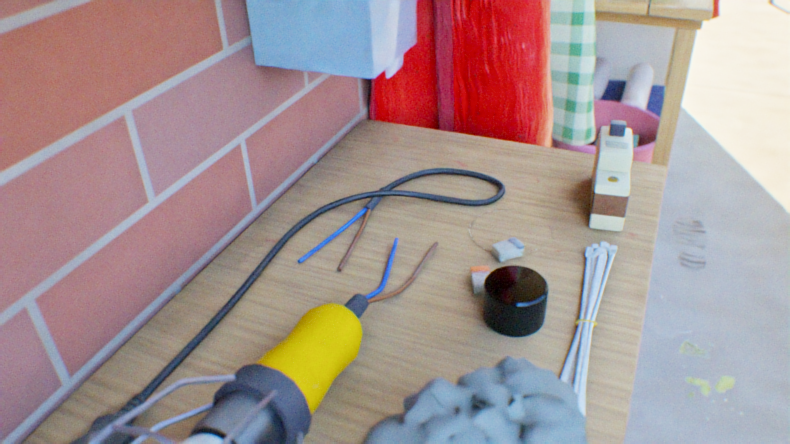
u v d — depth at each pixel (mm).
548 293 432
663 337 1496
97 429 333
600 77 1843
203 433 294
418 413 268
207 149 451
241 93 476
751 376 1384
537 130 690
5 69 298
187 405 362
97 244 373
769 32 3319
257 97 496
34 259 334
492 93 686
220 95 453
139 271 411
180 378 379
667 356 1445
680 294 1620
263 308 429
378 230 502
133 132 383
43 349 350
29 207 325
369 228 504
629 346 388
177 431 347
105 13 346
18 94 307
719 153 2232
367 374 377
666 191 2034
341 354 353
